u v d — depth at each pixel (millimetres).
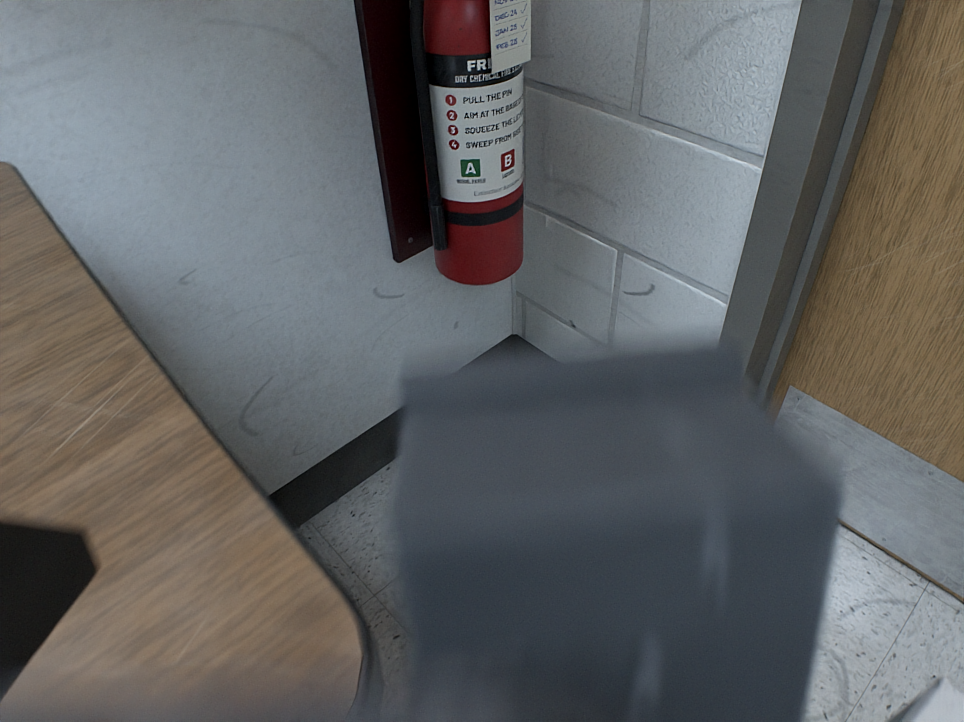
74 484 255
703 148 768
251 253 791
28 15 511
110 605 215
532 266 1136
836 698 845
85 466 262
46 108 558
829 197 746
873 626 915
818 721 825
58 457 266
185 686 194
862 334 845
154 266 710
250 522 239
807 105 641
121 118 609
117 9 558
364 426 1106
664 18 717
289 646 204
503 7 660
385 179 861
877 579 970
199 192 705
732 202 774
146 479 256
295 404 968
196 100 653
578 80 855
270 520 240
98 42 561
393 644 940
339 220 860
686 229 847
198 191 704
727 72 694
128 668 199
